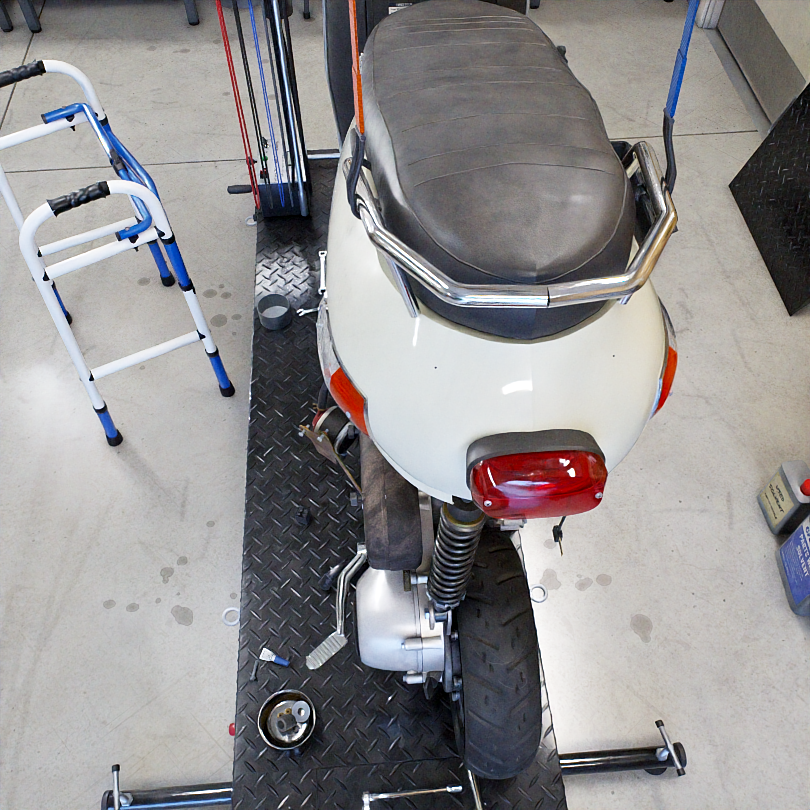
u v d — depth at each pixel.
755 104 2.942
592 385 0.861
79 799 1.620
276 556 1.720
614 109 2.941
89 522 1.981
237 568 1.907
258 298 2.157
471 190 0.837
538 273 0.782
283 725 1.494
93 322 2.361
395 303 0.904
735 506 1.992
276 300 2.117
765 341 2.298
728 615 1.830
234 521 1.979
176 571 1.904
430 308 0.867
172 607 1.852
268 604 1.659
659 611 1.837
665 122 0.853
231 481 2.045
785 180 2.431
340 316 1.001
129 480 2.049
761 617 1.827
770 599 1.852
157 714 1.714
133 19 3.325
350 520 1.770
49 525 1.977
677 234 2.556
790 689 1.734
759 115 2.904
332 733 1.511
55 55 3.176
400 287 0.844
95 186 1.543
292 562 1.713
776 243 2.435
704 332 2.319
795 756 1.656
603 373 0.866
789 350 2.278
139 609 1.850
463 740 1.356
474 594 1.235
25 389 2.220
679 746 1.610
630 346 0.891
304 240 2.285
